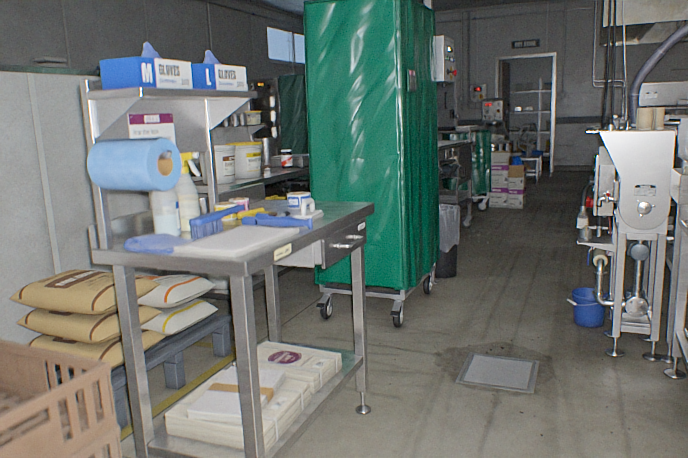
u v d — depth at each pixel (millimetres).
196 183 3038
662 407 2217
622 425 2106
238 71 1786
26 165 2467
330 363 2038
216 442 1658
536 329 3056
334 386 1981
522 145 11966
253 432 1491
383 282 3135
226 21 8382
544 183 8794
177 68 1536
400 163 2971
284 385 1857
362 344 2216
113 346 2275
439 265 4040
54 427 1014
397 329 3139
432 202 3494
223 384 1818
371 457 1979
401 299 3144
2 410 1309
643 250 2610
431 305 3502
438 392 2418
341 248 1880
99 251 1532
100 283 2276
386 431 2138
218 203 1936
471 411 2254
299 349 2164
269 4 9260
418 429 2142
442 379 2533
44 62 5418
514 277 4006
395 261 3075
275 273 2335
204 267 1401
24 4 5368
